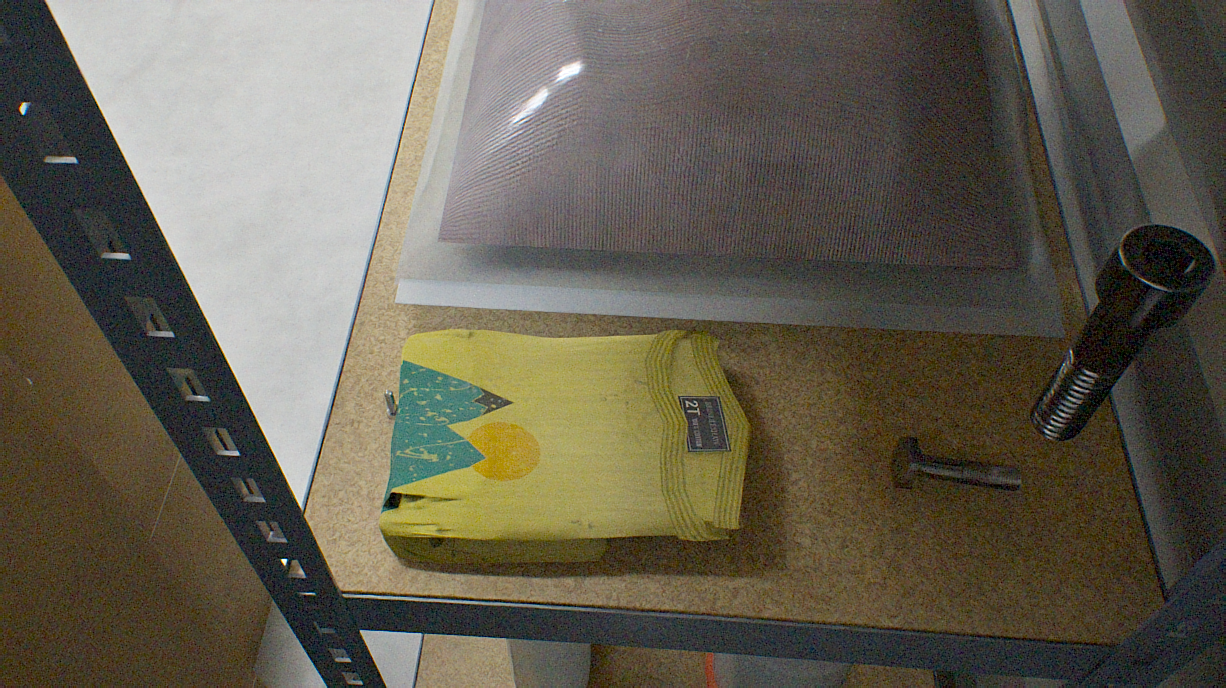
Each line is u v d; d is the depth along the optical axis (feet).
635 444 1.735
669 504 1.666
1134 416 2.033
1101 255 2.198
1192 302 1.524
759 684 2.506
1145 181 2.063
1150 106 2.144
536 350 1.851
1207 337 1.830
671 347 1.849
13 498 1.475
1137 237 1.547
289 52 5.059
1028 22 2.724
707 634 1.723
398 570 1.718
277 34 5.138
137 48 5.066
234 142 4.691
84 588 1.683
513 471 1.702
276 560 1.575
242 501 1.422
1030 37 2.702
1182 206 1.986
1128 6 2.301
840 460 1.843
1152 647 1.612
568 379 1.811
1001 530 1.765
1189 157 2.009
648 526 1.651
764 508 1.786
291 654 3.316
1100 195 2.235
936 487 1.812
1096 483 1.819
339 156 4.645
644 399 1.785
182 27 5.162
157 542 2.544
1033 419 1.875
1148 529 1.771
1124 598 1.696
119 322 1.100
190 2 5.278
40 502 1.542
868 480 1.819
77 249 1.008
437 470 1.701
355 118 4.791
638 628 1.724
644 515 1.658
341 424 1.885
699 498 1.679
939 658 1.731
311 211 4.448
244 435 1.276
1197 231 1.942
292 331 4.070
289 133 4.729
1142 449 1.996
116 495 1.766
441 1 2.618
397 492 1.779
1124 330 1.606
